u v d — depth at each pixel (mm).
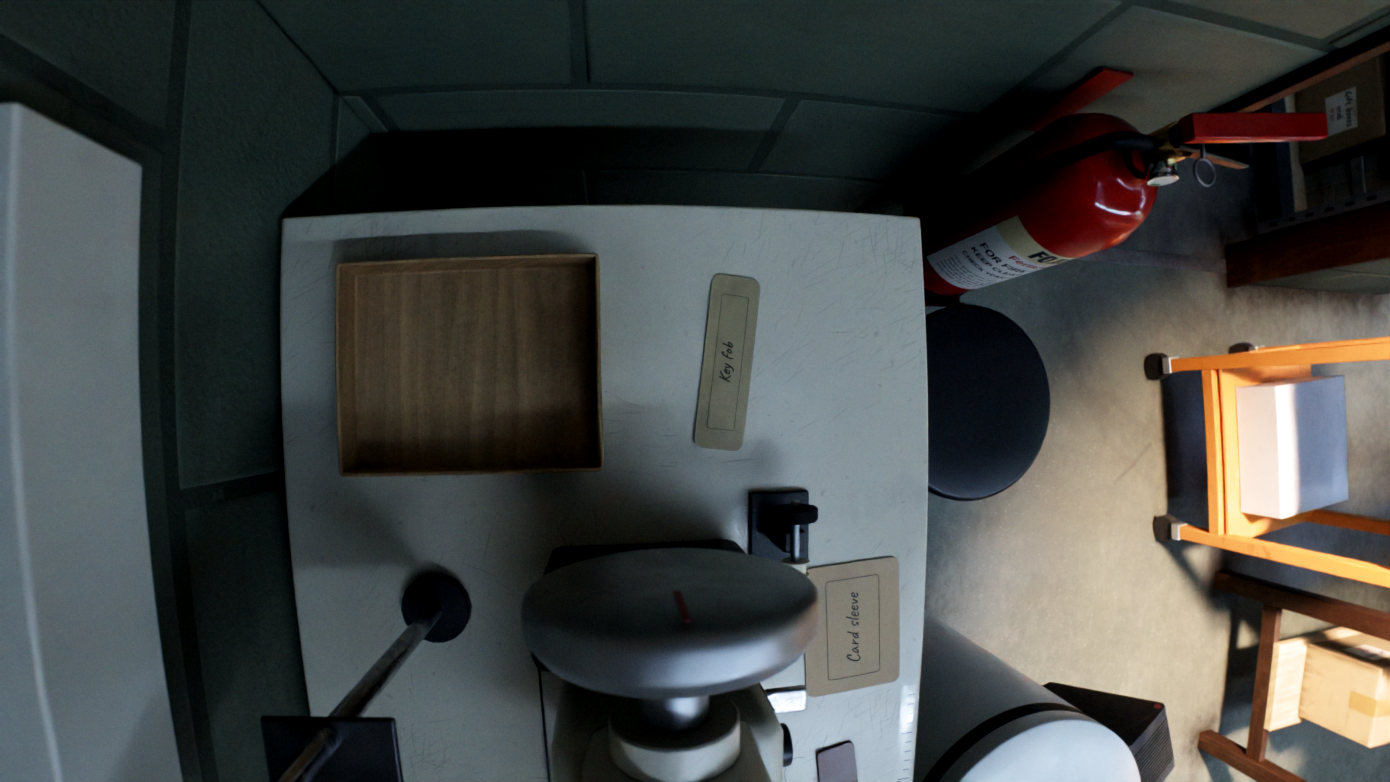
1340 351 930
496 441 456
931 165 768
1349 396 1540
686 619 196
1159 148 445
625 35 474
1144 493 1430
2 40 200
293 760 223
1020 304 1361
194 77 324
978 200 604
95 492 225
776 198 924
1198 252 1437
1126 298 1405
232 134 368
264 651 400
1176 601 1459
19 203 187
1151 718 689
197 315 341
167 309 314
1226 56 452
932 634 949
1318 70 441
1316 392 1129
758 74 544
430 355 447
